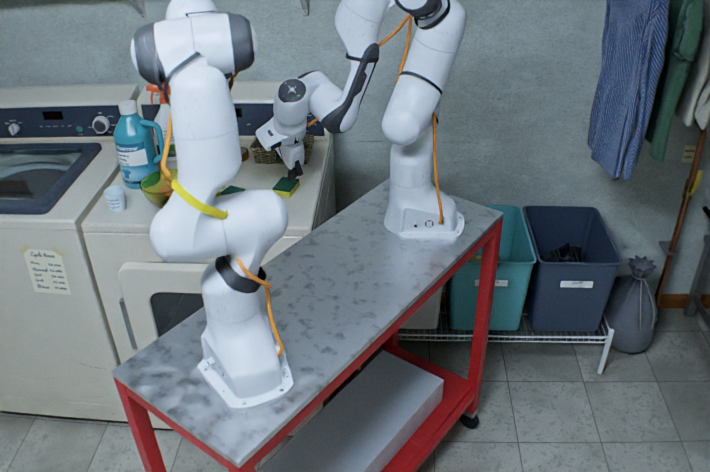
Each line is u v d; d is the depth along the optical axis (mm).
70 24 2342
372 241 1753
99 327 2104
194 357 1390
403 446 2023
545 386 2509
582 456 2219
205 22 1084
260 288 1590
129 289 1932
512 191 2618
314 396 1307
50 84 2479
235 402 1269
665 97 1896
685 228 2658
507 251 2723
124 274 1902
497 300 2406
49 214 1908
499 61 2331
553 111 2421
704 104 1851
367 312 1507
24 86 2377
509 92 2393
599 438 2282
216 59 1093
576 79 2346
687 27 1723
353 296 1558
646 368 2567
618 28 2033
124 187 2037
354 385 2113
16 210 1900
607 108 2150
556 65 2323
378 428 1961
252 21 2307
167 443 2308
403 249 1719
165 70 1072
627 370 2563
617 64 2037
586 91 2368
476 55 2325
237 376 1256
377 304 1531
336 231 1798
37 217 1895
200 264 1901
